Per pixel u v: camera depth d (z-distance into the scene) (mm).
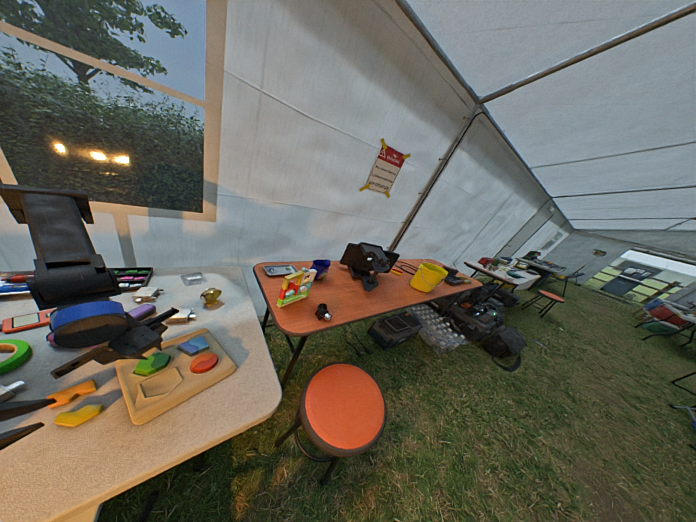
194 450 337
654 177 2033
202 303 654
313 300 833
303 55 636
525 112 1227
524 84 962
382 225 1391
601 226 5682
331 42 653
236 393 432
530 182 2219
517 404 1328
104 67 476
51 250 283
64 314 253
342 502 714
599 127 1301
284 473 745
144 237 736
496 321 1862
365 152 968
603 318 3731
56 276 263
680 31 732
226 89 598
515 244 3767
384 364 1343
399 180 1196
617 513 899
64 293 270
